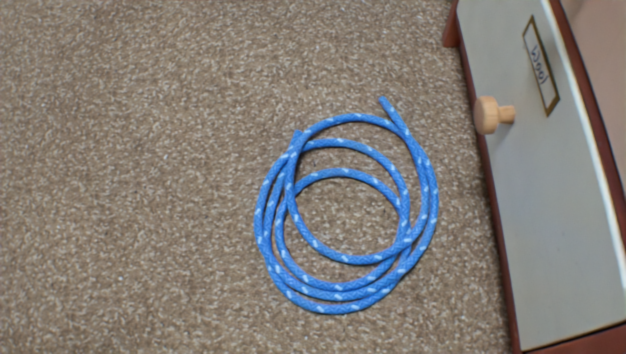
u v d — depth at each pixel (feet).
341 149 1.815
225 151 1.818
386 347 1.508
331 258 1.620
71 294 1.585
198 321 1.550
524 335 1.243
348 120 1.846
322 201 1.727
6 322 1.535
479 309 1.553
